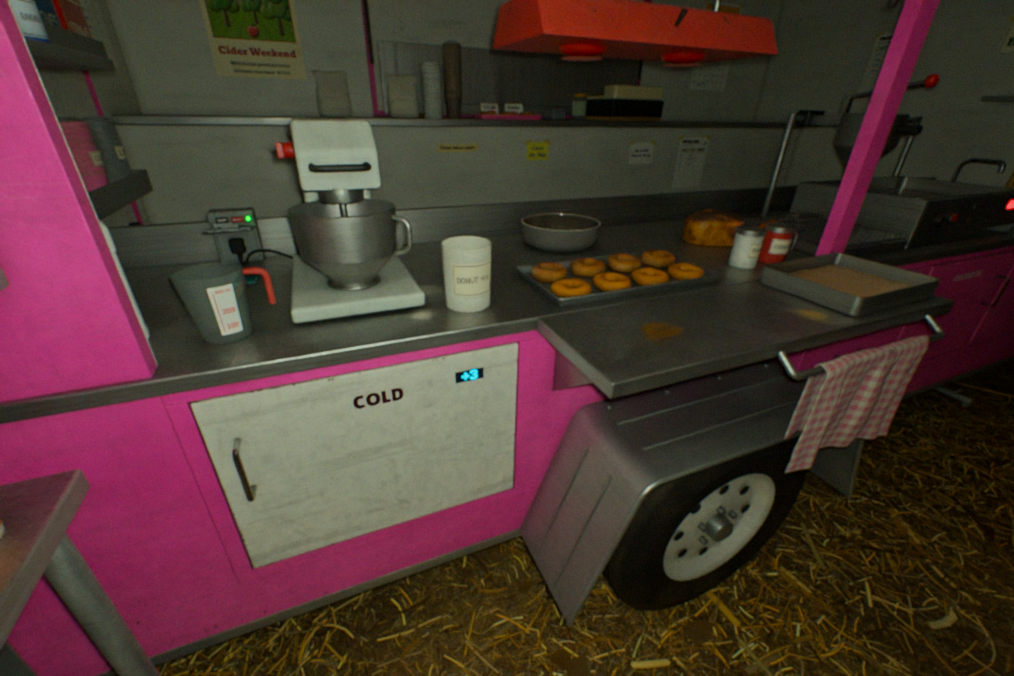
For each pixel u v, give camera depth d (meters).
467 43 2.221
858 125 1.336
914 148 2.305
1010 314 1.824
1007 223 1.551
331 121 0.767
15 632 0.745
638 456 0.897
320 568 0.950
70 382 0.617
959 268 1.480
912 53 0.971
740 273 1.132
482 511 1.075
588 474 0.973
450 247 0.904
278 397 0.744
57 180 0.522
